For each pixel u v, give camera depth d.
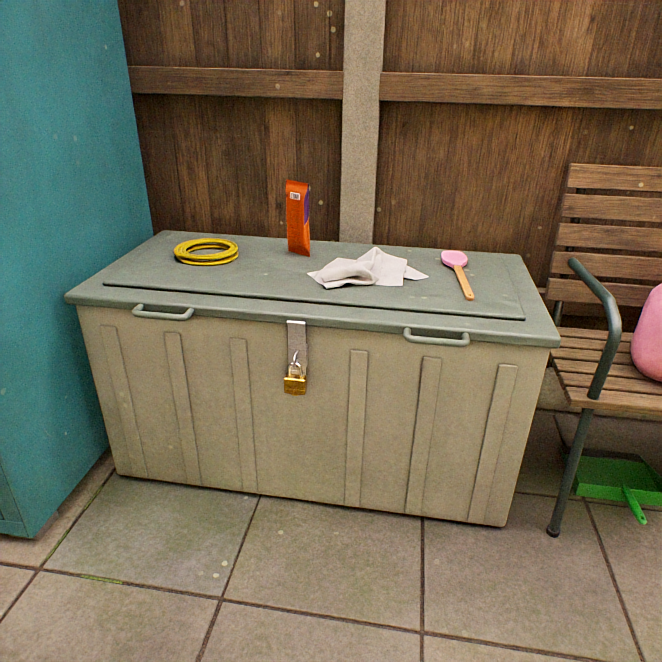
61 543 1.259
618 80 1.281
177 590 1.158
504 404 1.120
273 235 1.673
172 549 1.249
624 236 1.314
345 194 1.523
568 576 1.203
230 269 1.284
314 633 1.073
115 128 1.390
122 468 1.421
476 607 1.131
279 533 1.297
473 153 1.459
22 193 1.080
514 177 1.470
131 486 1.429
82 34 1.222
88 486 1.426
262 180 1.589
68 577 1.177
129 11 1.428
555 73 1.337
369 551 1.254
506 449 1.184
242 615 1.105
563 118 1.380
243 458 1.322
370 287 1.199
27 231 1.104
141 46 1.465
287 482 1.346
